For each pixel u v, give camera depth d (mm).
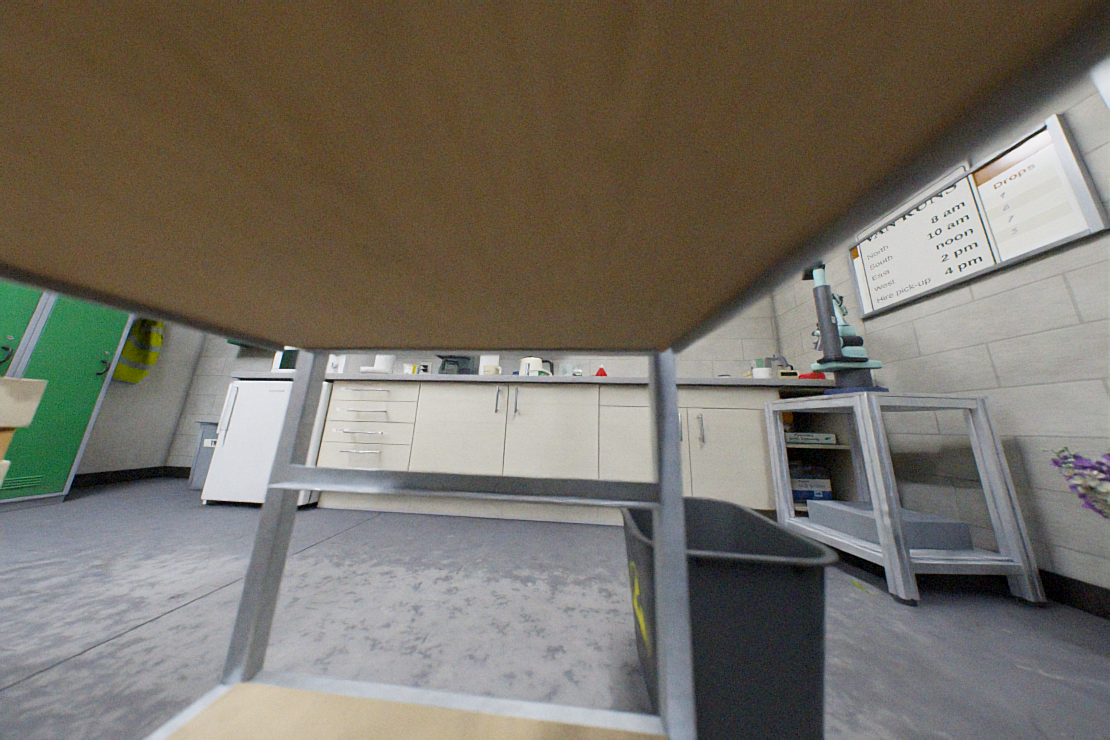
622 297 247
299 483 434
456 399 1608
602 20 79
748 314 2153
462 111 103
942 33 80
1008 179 996
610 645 650
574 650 632
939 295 1183
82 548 1041
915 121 102
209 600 768
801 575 389
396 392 1649
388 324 333
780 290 2088
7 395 490
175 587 821
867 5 75
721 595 407
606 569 998
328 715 342
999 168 1018
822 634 397
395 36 84
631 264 197
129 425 2117
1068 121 883
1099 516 815
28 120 111
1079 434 850
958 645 681
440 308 282
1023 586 859
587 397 1546
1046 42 81
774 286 201
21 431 1436
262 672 408
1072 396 863
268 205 152
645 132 109
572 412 1535
